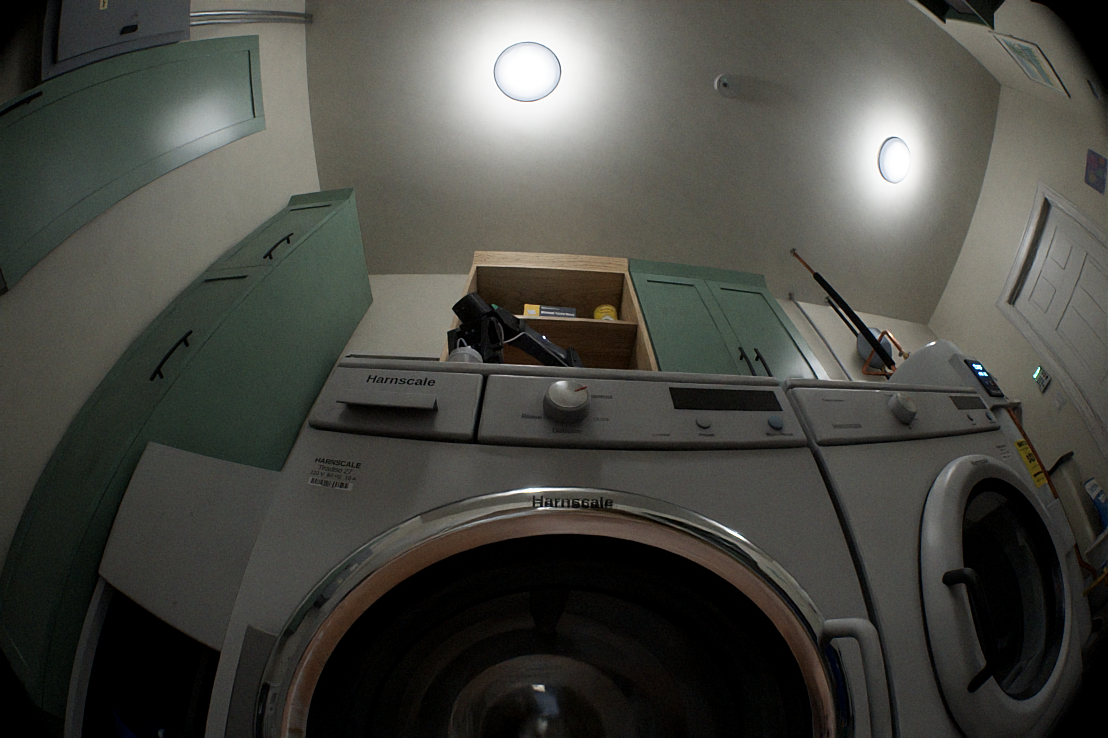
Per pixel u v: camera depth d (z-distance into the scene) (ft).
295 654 0.756
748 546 1.088
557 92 5.527
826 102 4.978
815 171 5.931
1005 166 3.877
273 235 4.489
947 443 1.543
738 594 0.989
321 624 0.843
